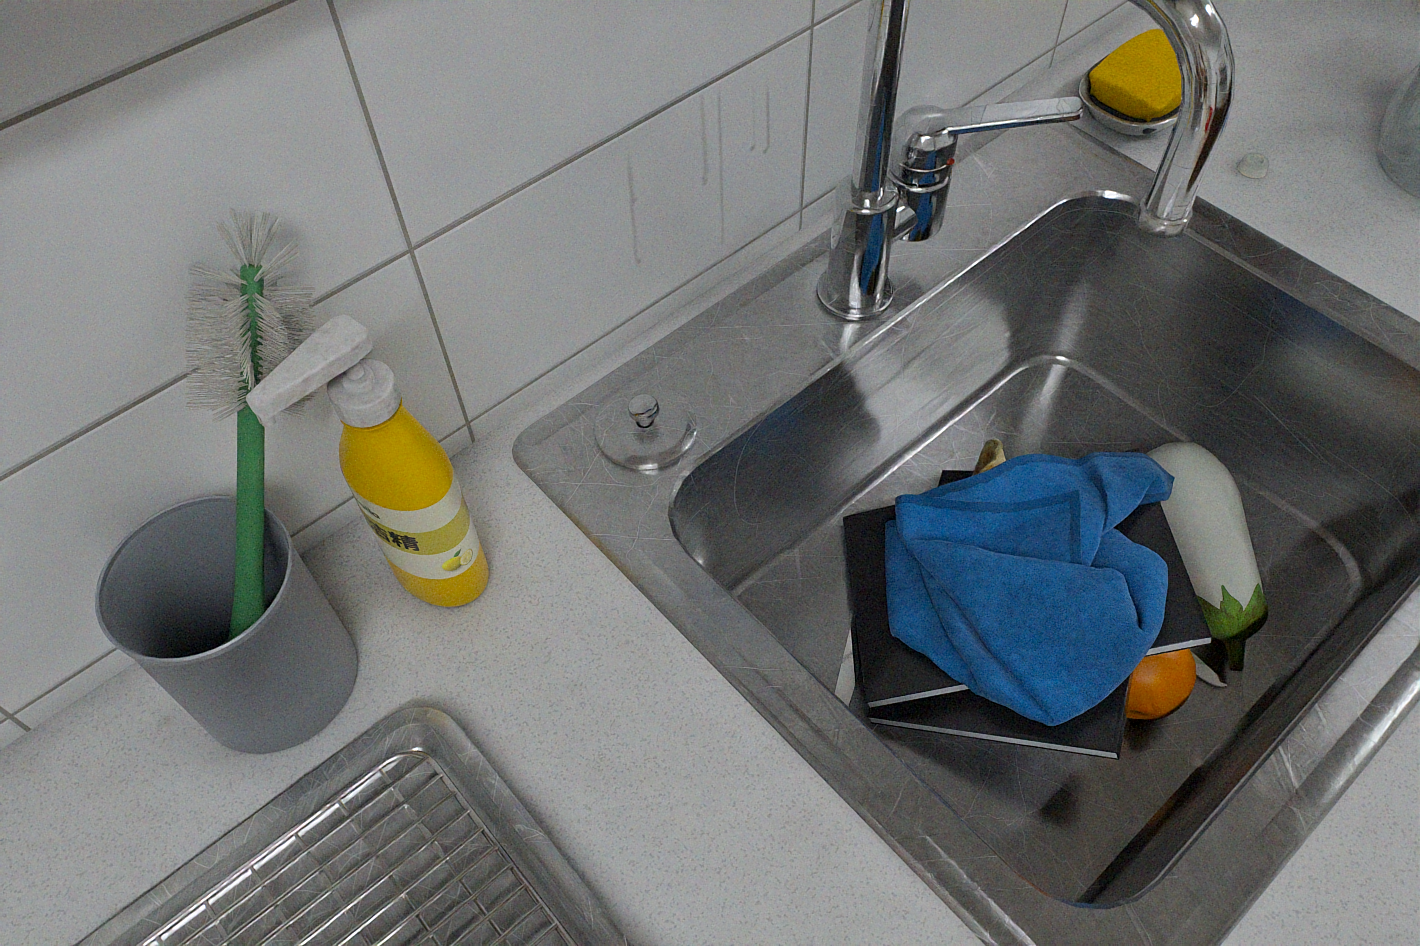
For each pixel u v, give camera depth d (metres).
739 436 0.724
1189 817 0.635
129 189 0.461
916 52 0.794
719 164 0.719
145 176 0.462
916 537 0.802
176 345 0.523
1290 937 0.536
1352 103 0.909
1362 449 0.805
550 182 0.625
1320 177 0.857
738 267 0.809
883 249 0.734
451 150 0.563
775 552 0.862
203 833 0.578
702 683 0.621
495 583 0.661
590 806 0.581
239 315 0.488
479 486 0.703
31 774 0.598
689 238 0.747
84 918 0.554
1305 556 0.855
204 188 0.483
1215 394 0.880
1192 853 0.558
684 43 0.629
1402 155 0.870
